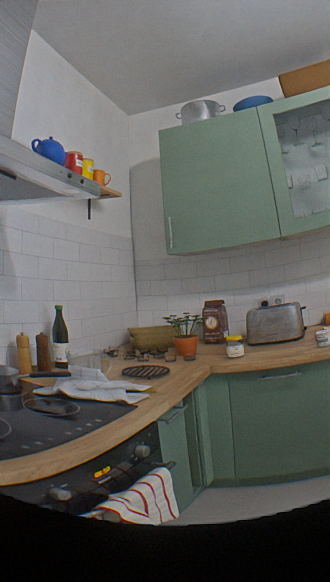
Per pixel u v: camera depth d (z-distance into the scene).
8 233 1.121
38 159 0.786
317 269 1.521
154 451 0.441
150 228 2.013
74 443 0.326
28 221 1.249
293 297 1.481
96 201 1.793
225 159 1.752
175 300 1.694
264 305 1.481
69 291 1.292
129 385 0.697
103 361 1.074
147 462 0.389
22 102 1.477
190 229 1.611
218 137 1.834
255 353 1.053
